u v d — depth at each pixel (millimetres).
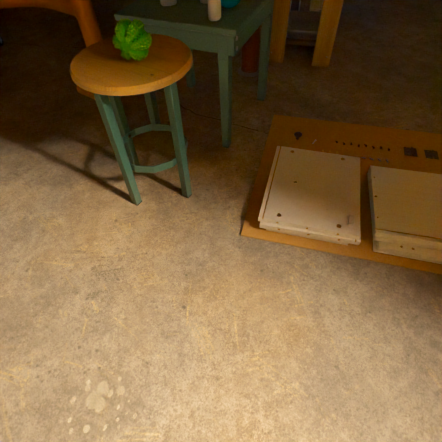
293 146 1286
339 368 764
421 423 689
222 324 841
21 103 1573
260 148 1294
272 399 727
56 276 949
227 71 1056
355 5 2262
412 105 1453
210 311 865
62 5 1366
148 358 793
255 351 795
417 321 829
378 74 1639
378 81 1595
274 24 1615
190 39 1028
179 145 954
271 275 928
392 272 921
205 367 775
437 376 746
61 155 1307
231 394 737
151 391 746
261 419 704
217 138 1345
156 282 926
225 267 950
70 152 1318
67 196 1158
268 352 793
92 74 788
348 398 724
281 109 1467
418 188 1040
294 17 1846
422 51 1785
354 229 950
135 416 715
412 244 937
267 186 1076
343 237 955
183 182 1077
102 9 2376
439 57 1734
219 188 1158
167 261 970
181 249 996
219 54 1024
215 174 1206
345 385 740
